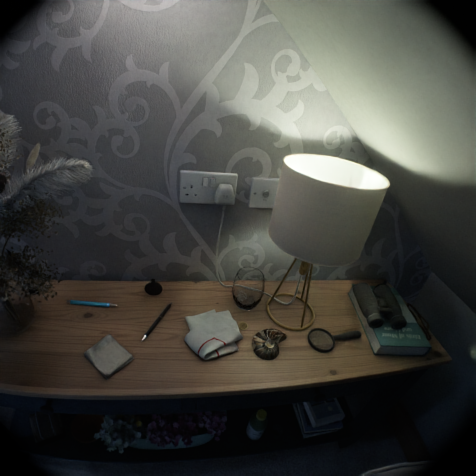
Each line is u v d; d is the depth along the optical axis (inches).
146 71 20.77
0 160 17.93
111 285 29.86
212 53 20.74
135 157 24.40
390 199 30.78
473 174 13.11
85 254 29.16
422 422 37.41
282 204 21.18
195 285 31.53
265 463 37.56
